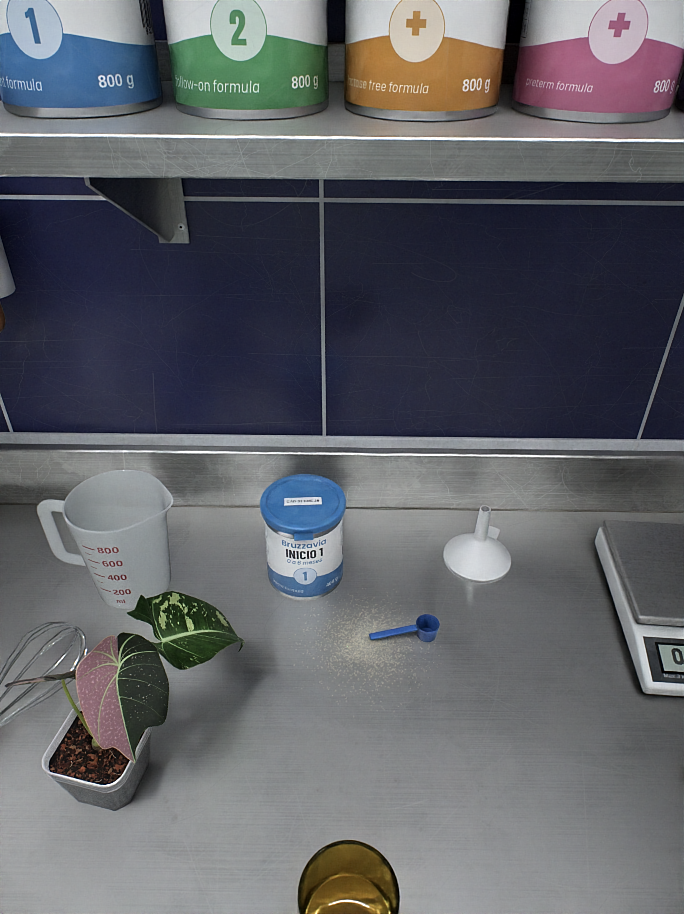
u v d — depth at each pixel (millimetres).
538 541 932
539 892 577
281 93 503
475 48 487
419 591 855
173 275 820
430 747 684
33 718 708
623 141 468
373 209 771
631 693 737
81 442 970
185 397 923
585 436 954
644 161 475
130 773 615
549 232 784
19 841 608
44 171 483
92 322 858
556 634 801
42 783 651
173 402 928
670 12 470
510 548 920
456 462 934
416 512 980
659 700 730
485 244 793
